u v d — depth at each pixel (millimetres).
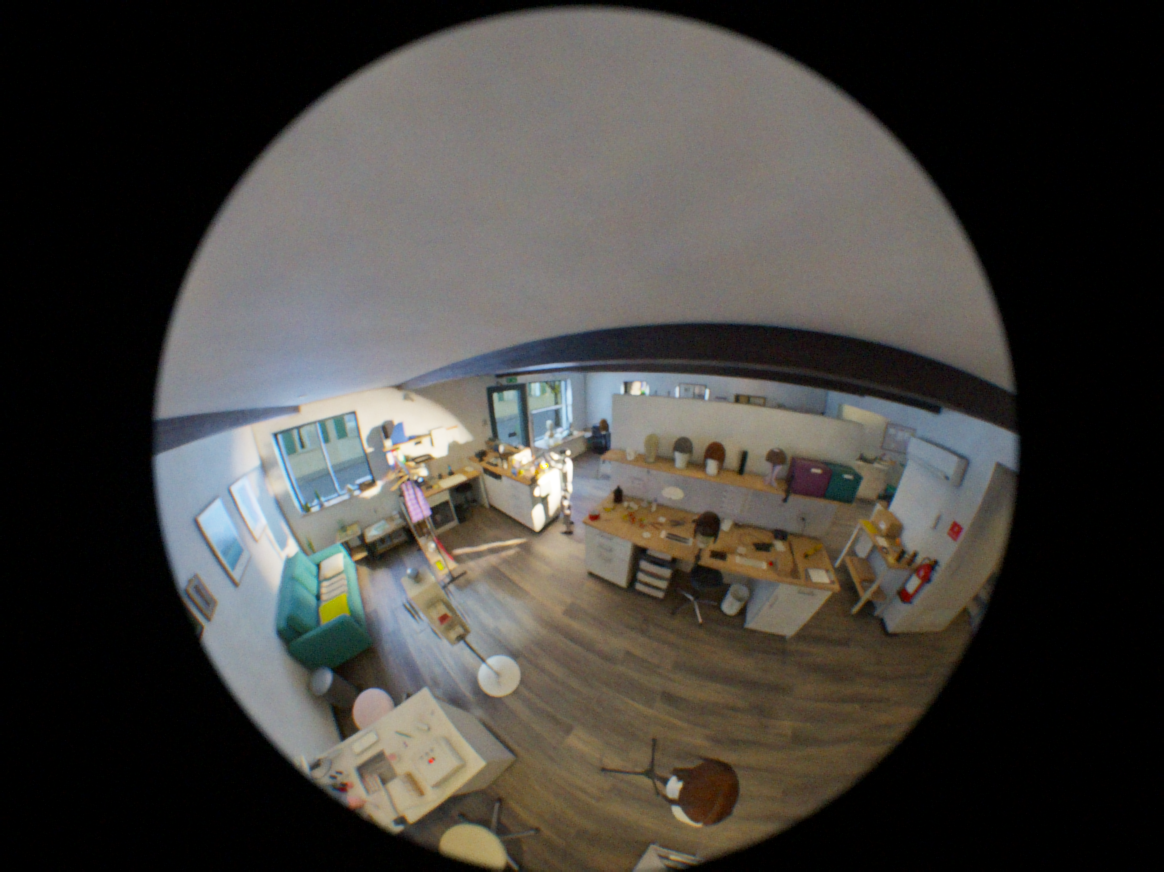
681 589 2007
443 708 528
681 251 176
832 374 317
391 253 117
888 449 2213
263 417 553
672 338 535
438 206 86
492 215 114
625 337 610
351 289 140
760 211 84
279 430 1110
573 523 3293
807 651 874
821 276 129
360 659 825
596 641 1531
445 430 3323
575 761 539
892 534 894
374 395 2226
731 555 1407
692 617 1648
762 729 465
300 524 1334
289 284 66
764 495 1568
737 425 1594
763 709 610
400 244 111
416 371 1300
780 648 1035
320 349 263
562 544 2858
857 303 136
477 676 1103
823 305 191
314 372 410
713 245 151
